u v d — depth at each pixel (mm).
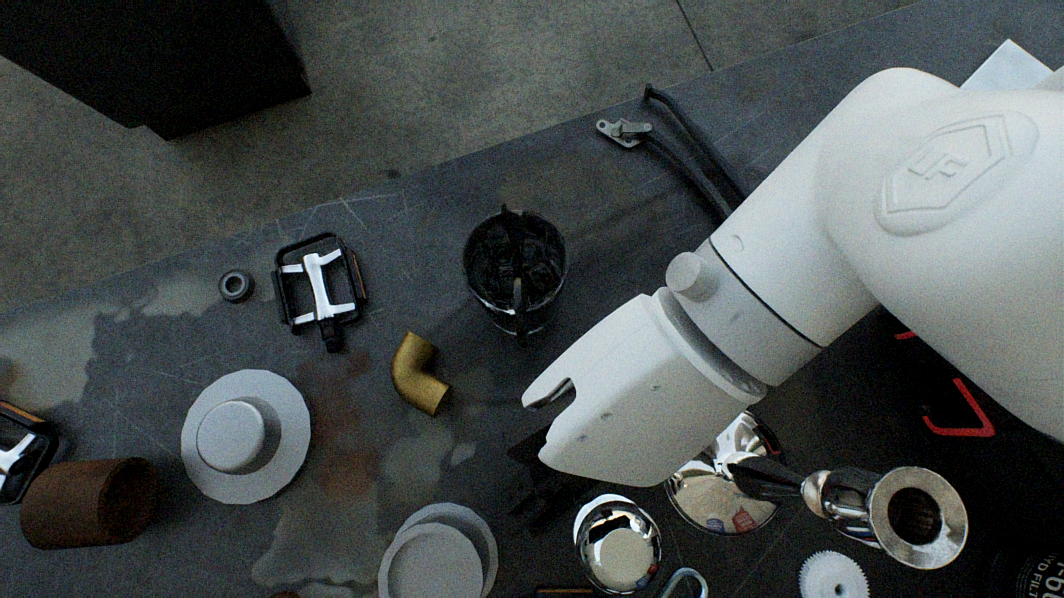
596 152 559
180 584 474
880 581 465
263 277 535
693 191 547
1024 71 561
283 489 489
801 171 226
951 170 145
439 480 490
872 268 166
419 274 533
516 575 471
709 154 540
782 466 368
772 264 227
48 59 1143
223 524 484
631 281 528
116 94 1294
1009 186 132
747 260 234
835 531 475
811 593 455
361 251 539
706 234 537
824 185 209
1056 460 367
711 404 272
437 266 534
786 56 580
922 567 230
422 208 548
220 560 478
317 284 514
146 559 479
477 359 513
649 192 548
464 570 415
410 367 480
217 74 1345
